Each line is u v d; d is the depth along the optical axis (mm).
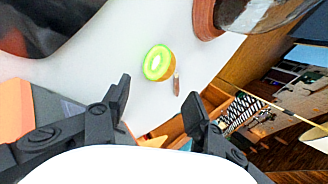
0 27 92
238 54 2332
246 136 9036
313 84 5730
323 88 5412
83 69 137
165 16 157
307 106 6233
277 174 4274
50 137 54
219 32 219
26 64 113
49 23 100
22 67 113
